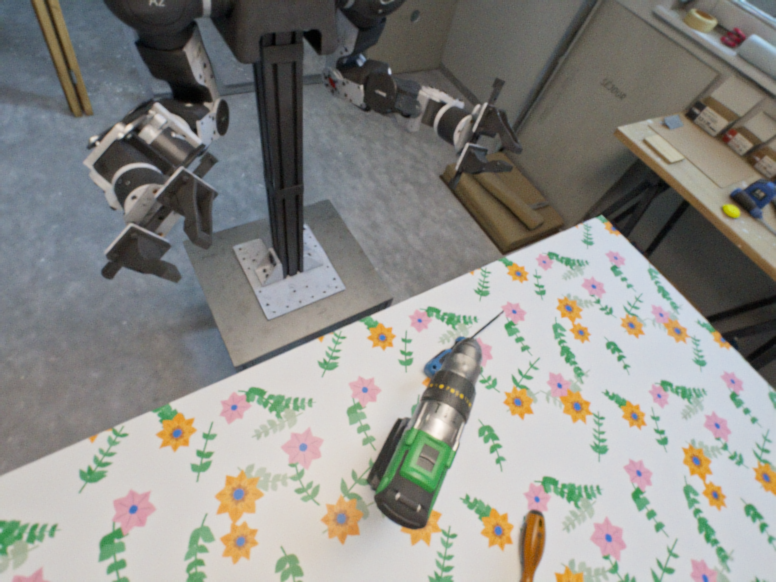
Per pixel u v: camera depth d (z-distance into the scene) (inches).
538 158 82.44
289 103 25.02
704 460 26.43
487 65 93.26
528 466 23.96
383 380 25.16
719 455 26.86
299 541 19.69
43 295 53.89
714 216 44.11
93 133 71.69
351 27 24.74
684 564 22.55
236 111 82.59
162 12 17.09
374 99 27.01
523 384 26.93
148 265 14.97
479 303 29.93
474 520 21.76
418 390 25.25
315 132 83.77
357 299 41.88
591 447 25.40
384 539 20.45
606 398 27.59
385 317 27.69
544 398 26.67
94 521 18.49
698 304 70.04
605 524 22.96
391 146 86.13
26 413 45.94
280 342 37.64
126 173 16.51
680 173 47.15
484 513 22.06
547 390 27.04
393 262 68.91
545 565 21.21
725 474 26.16
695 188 46.00
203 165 16.13
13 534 17.61
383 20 25.34
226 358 54.24
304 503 20.64
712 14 57.27
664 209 69.74
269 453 21.61
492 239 76.51
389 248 70.44
